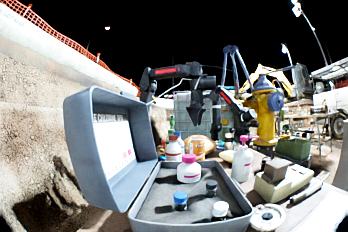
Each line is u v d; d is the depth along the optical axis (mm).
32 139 308
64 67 560
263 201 163
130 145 355
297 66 4812
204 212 151
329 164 530
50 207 206
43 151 371
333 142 939
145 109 396
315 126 3157
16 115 214
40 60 349
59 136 510
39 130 370
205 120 2054
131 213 130
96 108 230
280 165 172
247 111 623
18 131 218
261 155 456
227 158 430
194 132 2069
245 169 280
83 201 430
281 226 68
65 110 134
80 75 733
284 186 140
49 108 459
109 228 116
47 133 425
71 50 834
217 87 842
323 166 618
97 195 119
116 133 292
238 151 315
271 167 184
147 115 393
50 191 276
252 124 563
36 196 171
